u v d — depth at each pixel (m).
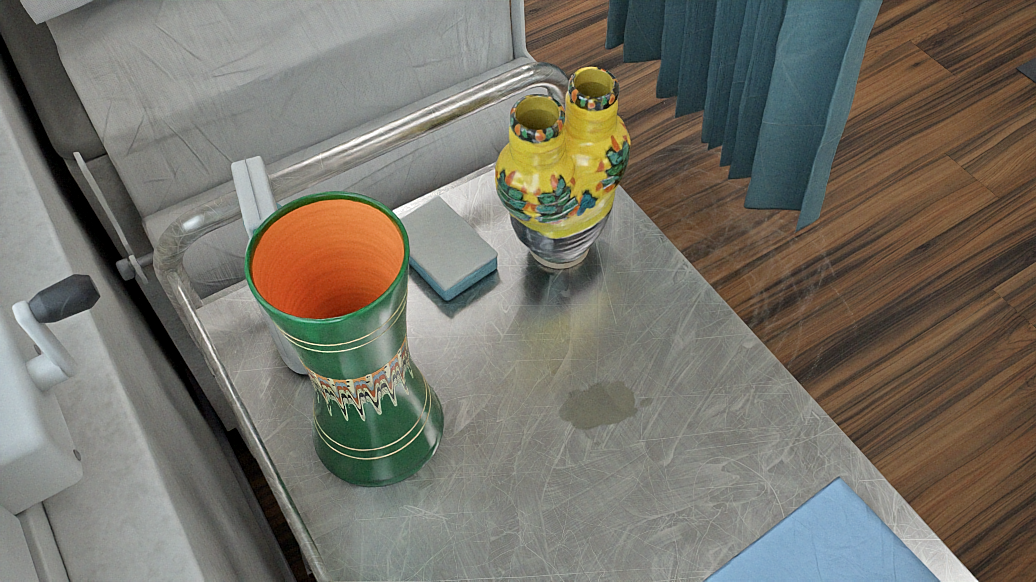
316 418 0.749
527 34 2.378
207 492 0.990
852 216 2.029
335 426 0.723
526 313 0.869
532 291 0.883
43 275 0.605
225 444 1.624
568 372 0.832
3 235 0.625
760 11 1.510
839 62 1.508
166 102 1.064
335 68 1.142
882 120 2.193
